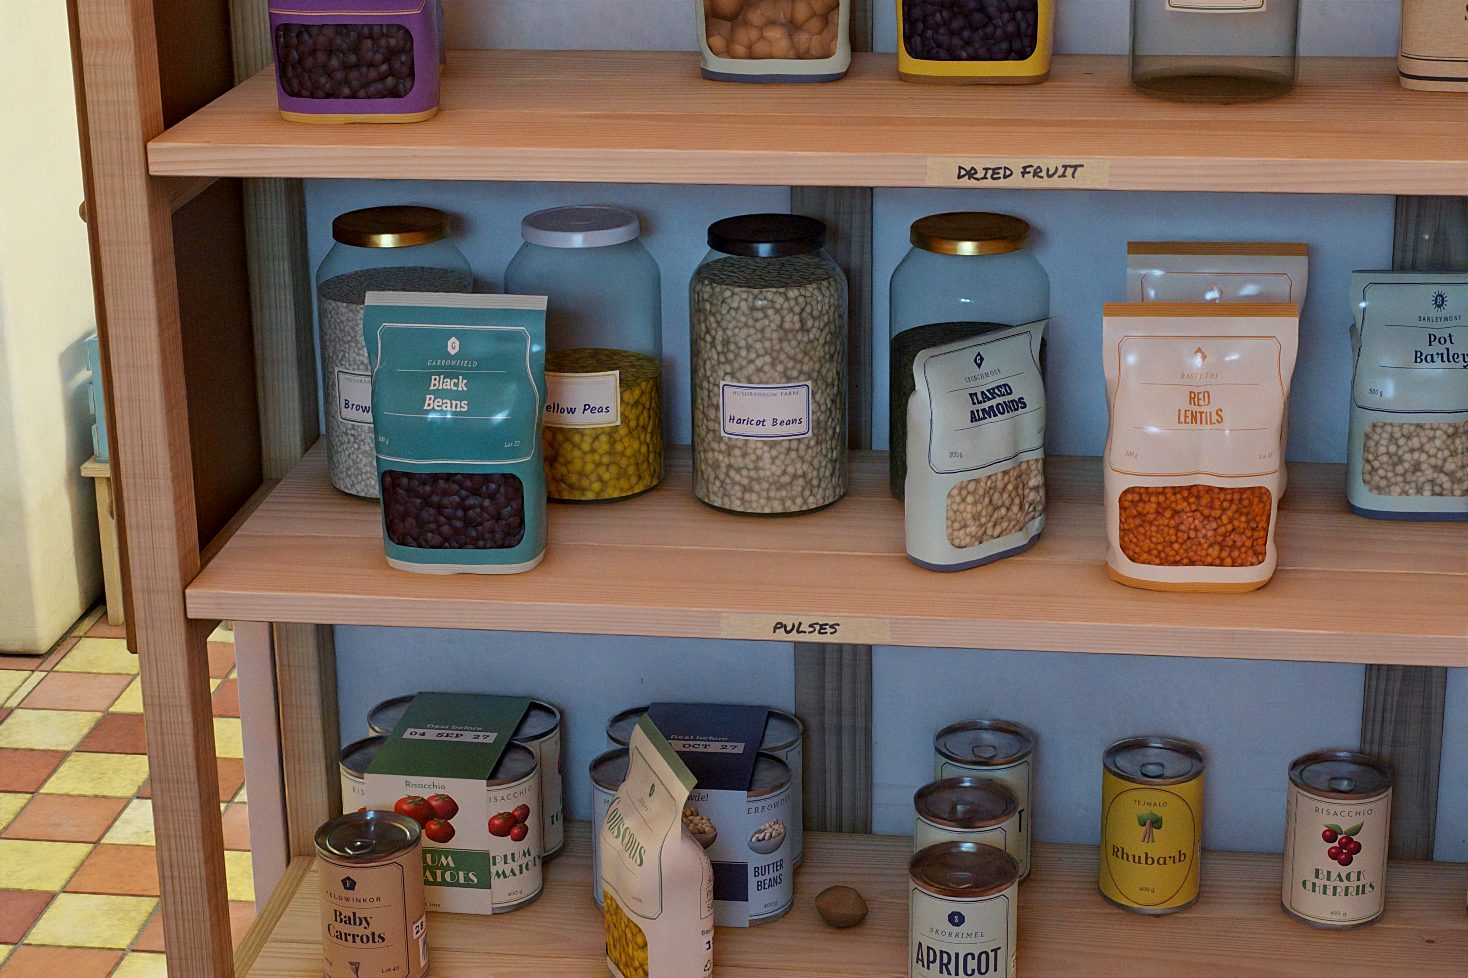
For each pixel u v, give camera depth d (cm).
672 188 205.3
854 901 203.7
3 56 450.4
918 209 203.2
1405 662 173.5
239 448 207.6
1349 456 193.5
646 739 195.1
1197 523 179.0
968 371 183.2
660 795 191.0
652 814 191.4
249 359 209.3
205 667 189.3
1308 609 177.1
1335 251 199.8
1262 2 177.0
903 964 199.6
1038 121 175.3
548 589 182.7
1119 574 181.5
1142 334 177.9
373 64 176.6
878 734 217.5
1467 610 176.4
